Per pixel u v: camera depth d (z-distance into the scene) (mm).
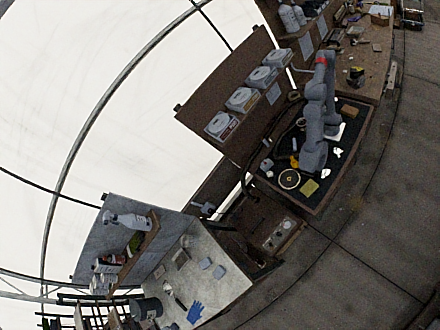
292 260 1290
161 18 697
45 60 433
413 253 635
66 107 629
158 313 810
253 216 1153
